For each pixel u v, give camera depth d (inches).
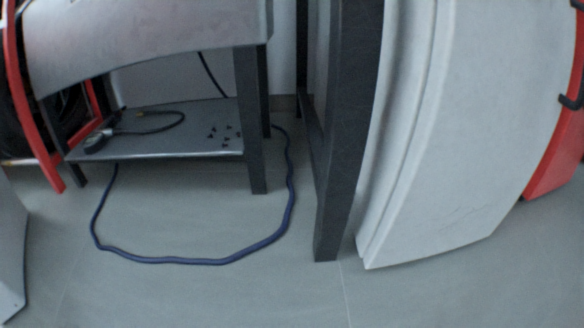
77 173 18.14
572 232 9.42
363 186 12.87
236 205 18.74
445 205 8.88
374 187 11.13
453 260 12.88
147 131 19.05
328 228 11.67
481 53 4.70
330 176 9.41
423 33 5.66
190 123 20.85
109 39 10.52
